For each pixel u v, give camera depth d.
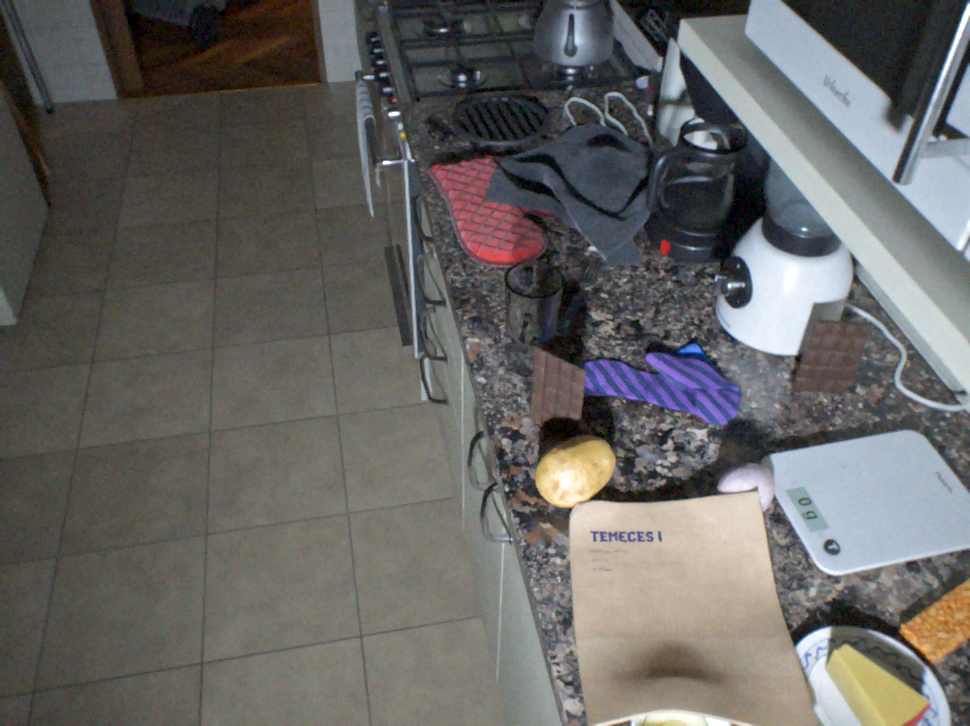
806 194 0.668
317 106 3.604
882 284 0.589
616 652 0.878
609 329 1.253
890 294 0.582
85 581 1.980
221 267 2.819
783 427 1.120
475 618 1.926
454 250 1.384
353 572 2.006
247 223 2.997
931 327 0.545
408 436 2.307
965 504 1.013
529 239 1.361
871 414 1.139
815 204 0.658
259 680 1.816
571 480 0.975
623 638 0.895
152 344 2.551
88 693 1.791
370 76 2.200
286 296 2.717
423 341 1.806
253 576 1.995
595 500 1.032
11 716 1.755
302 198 3.112
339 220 3.017
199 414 2.354
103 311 2.655
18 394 2.399
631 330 1.252
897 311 1.275
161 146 3.357
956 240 0.556
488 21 2.118
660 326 1.259
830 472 1.044
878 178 0.646
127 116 3.522
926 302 0.547
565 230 1.428
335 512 2.127
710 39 0.818
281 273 2.800
